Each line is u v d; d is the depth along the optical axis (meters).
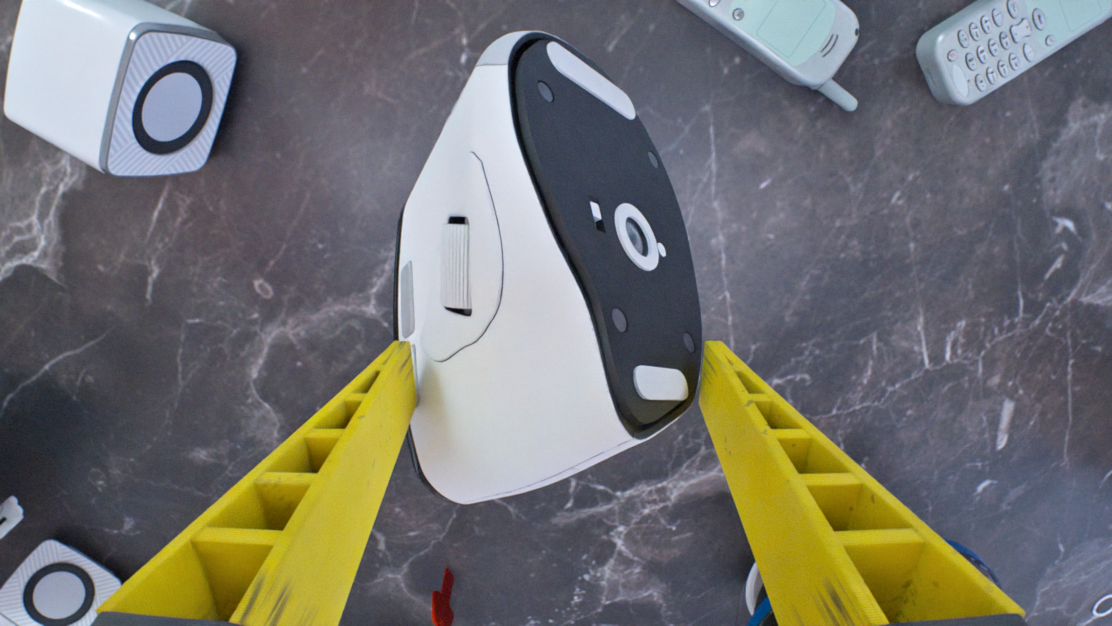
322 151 0.362
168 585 0.073
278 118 0.354
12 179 0.364
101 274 0.390
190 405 0.428
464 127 0.132
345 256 0.387
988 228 0.381
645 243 0.148
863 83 0.348
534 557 0.482
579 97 0.148
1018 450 0.449
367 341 0.409
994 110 0.353
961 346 0.414
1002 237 0.384
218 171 0.365
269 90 0.347
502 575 0.490
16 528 0.477
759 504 0.103
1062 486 0.464
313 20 0.333
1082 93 0.348
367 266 0.389
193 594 0.077
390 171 0.367
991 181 0.370
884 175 0.369
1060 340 0.413
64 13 0.259
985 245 0.386
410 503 0.461
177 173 0.330
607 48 0.341
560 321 0.123
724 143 0.362
